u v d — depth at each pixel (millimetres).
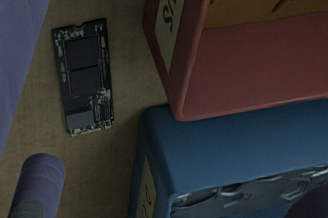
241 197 506
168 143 409
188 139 412
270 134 418
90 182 464
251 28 377
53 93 391
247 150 412
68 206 478
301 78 365
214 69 362
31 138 415
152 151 411
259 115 424
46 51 366
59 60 372
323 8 386
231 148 411
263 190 498
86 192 472
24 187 275
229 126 418
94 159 447
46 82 383
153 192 422
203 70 361
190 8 302
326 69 370
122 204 494
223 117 421
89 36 364
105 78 391
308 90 362
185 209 503
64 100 396
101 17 359
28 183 276
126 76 397
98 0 350
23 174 282
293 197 524
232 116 422
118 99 409
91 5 351
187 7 305
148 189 432
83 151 437
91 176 459
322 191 82
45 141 420
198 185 398
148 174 426
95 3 351
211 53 366
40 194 272
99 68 384
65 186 460
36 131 411
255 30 377
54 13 348
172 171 401
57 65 374
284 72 366
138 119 428
